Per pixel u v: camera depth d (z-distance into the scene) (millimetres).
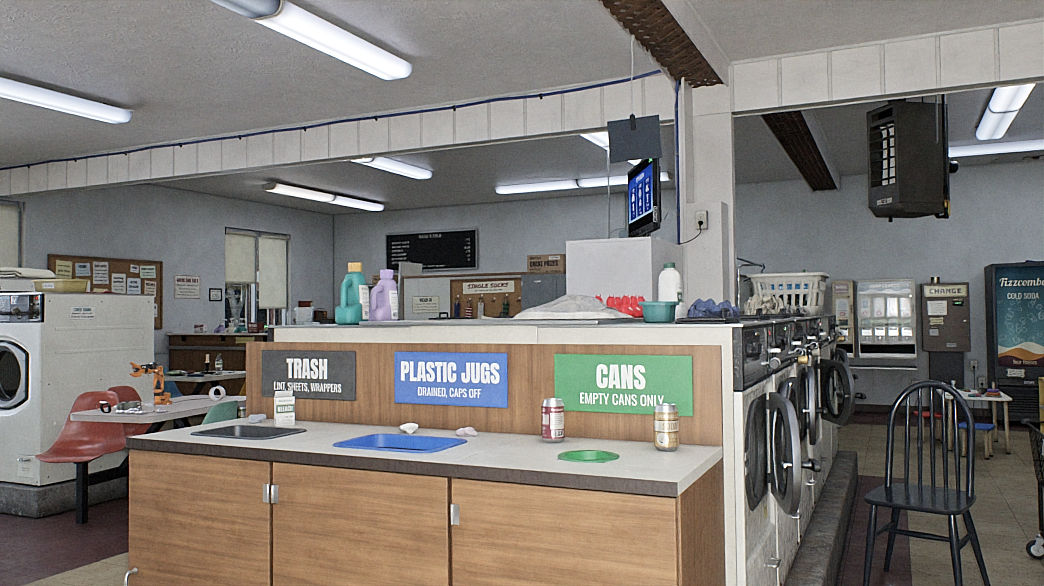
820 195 10500
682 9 4180
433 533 2015
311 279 13342
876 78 4960
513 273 8504
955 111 7108
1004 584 3797
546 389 2437
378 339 2891
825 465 4972
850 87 5023
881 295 9896
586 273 4685
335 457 2145
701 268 5158
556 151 8680
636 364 2314
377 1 4236
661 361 2282
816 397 4656
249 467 2280
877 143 5977
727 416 2355
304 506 2192
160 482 2429
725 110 5352
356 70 5429
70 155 8153
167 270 10702
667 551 1759
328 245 13765
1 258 8768
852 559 4198
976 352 9698
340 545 2137
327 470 2161
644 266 4537
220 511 2323
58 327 5441
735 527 2338
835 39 4910
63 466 5454
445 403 2584
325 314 13356
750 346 2449
